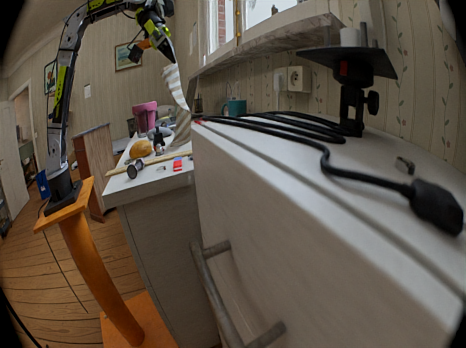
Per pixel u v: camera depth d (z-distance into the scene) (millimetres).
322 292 65
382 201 65
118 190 269
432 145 156
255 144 152
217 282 292
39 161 1618
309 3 405
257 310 141
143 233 328
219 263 243
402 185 58
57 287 597
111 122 2491
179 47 2249
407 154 137
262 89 685
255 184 109
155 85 2755
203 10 1254
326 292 63
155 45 362
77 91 1911
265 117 259
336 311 57
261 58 644
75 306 573
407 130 216
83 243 356
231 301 225
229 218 166
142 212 316
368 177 72
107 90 2280
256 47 493
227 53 667
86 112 2141
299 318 83
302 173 98
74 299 609
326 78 401
